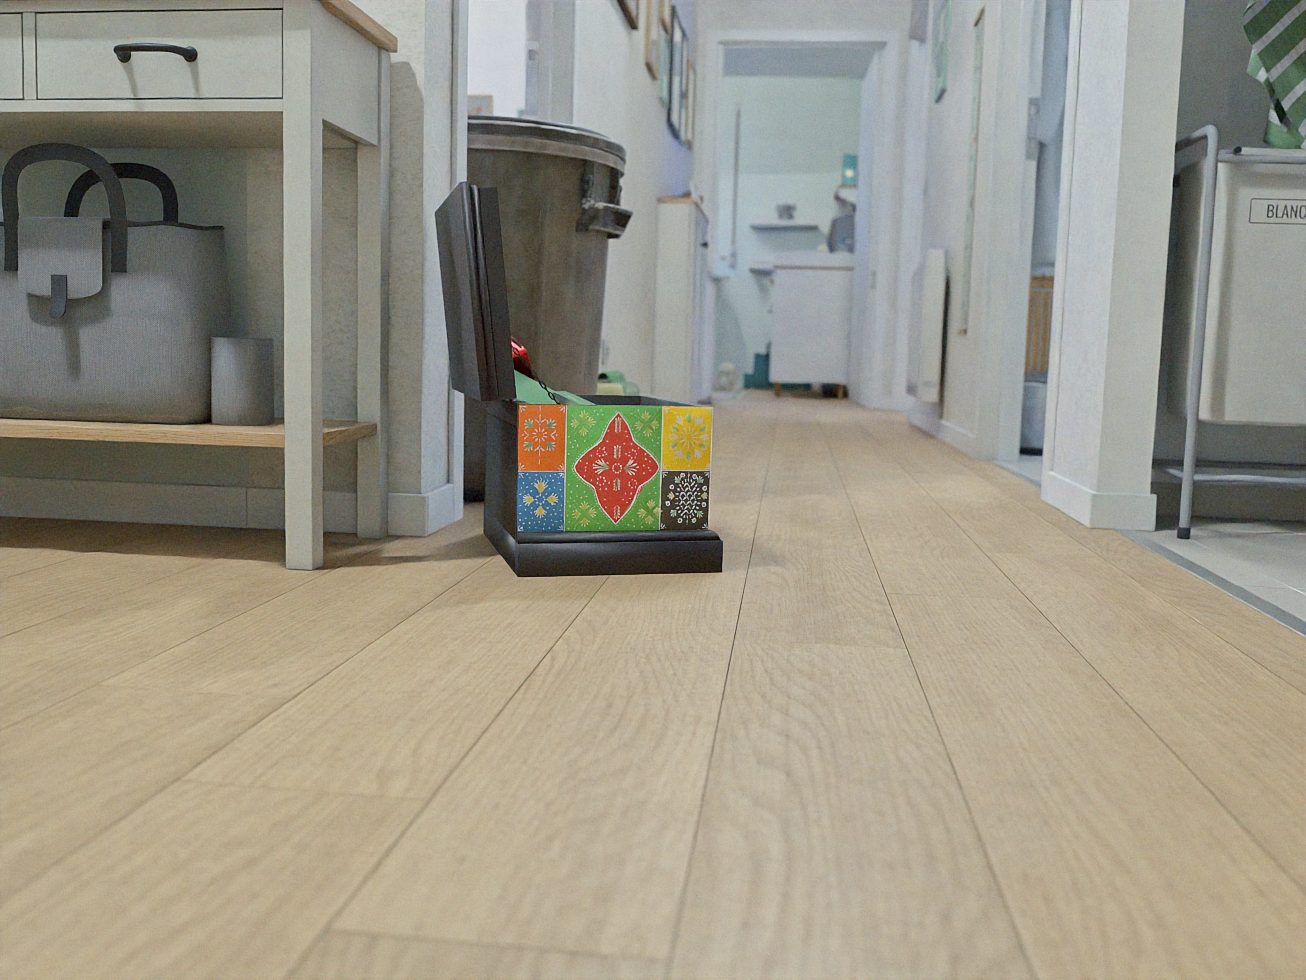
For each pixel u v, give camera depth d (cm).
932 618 145.9
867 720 104.7
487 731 98.8
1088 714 108.1
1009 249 355.6
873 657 126.4
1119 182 220.3
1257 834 81.3
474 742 96.0
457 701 106.8
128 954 61.3
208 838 75.9
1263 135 239.7
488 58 685.0
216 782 85.5
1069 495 243.8
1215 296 215.7
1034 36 349.0
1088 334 238.2
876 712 107.1
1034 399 391.0
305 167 157.8
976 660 126.3
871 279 675.5
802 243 955.4
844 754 95.7
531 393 185.7
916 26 625.4
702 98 674.1
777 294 792.2
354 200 191.3
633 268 442.9
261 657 119.3
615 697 109.4
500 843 76.7
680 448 169.6
